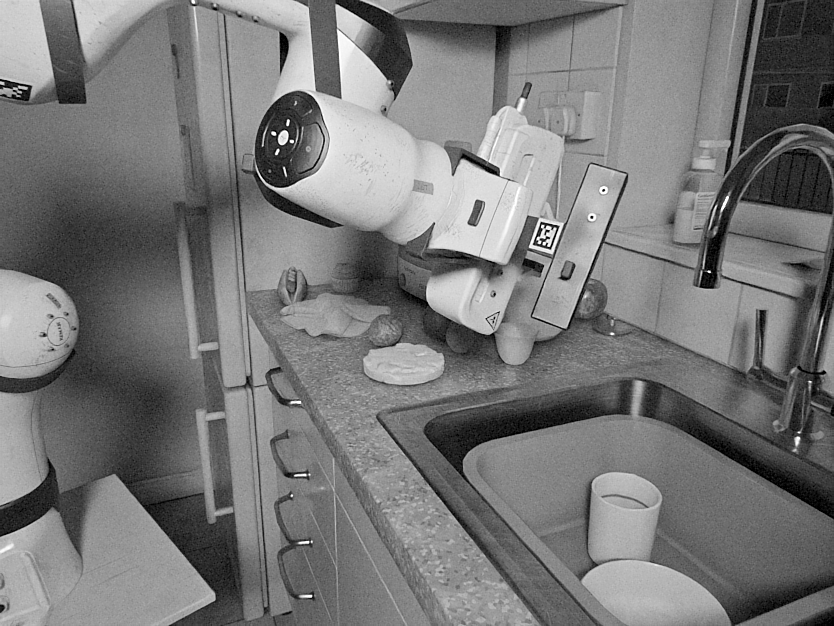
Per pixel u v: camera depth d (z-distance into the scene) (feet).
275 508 4.170
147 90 5.860
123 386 6.548
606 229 1.532
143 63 5.786
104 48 1.399
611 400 3.029
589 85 3.876
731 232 3.749
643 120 3.743
